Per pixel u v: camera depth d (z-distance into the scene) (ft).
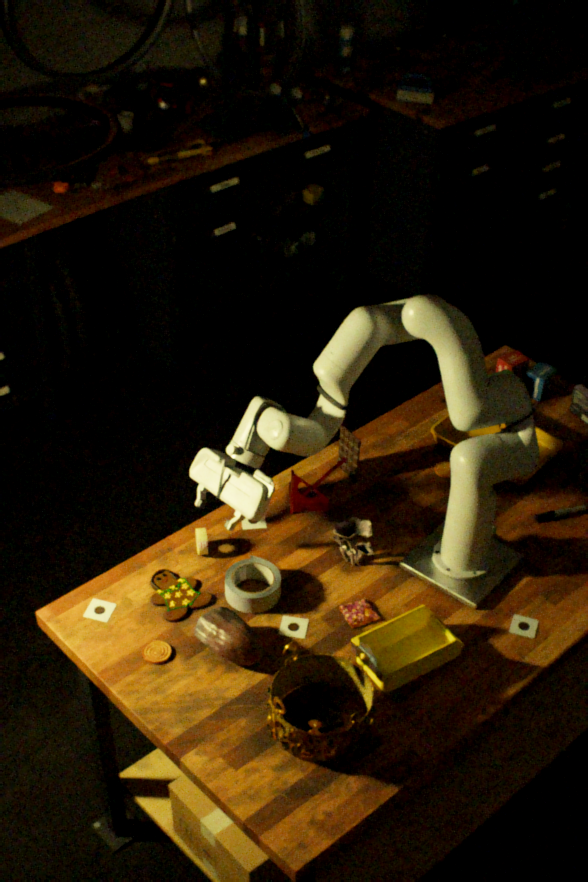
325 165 13.710
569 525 7.875
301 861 5.793
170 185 12.130
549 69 14.454
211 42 12.994
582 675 9.439
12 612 10.706
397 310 7.168
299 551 7.605
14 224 11.055
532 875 8.670
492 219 15.433
